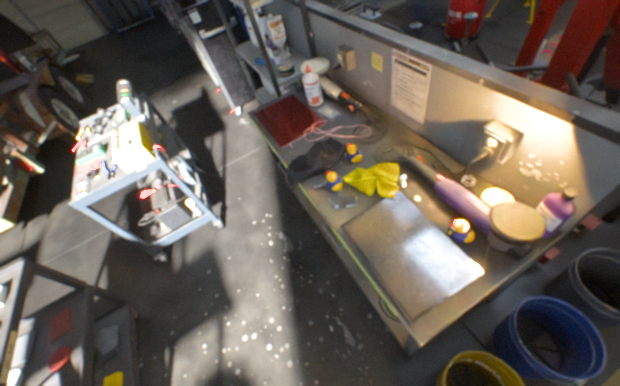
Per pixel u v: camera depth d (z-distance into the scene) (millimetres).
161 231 2067
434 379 1376
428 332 767
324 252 1938
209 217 2075
